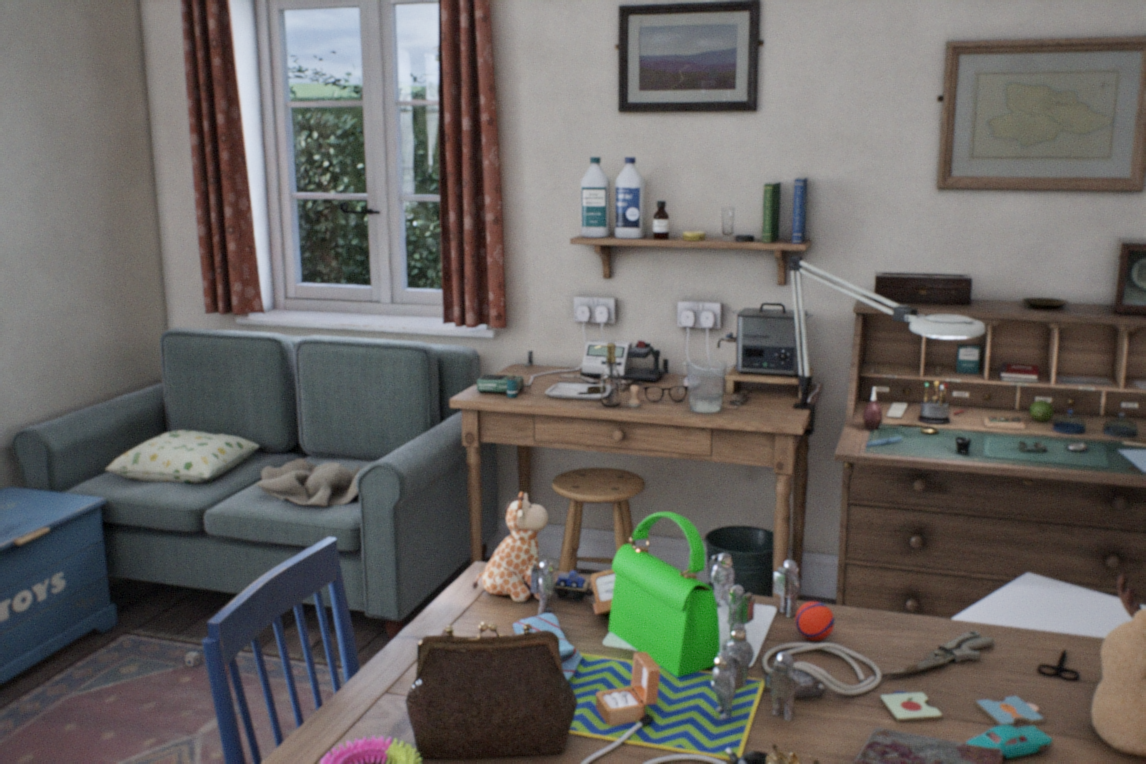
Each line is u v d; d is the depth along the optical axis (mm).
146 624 3727
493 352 4116
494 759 1563
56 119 3898
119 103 4189
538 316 4031
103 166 4130
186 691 3271
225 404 4121
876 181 3574
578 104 3820
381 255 4379
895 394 3483
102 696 3246
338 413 3975
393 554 3385
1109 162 3350
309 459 4072
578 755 1571
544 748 1565
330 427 3993
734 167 3703
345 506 3549
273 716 1849
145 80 4316
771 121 3635
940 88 3458
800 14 3538
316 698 1976
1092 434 3113
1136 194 3353
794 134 3622
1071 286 3463
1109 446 2999
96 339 4153
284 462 4085
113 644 3571
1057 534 3166
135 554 3718
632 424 3424
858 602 3388
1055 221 3438
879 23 3472
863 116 3545
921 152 3514
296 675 3361
